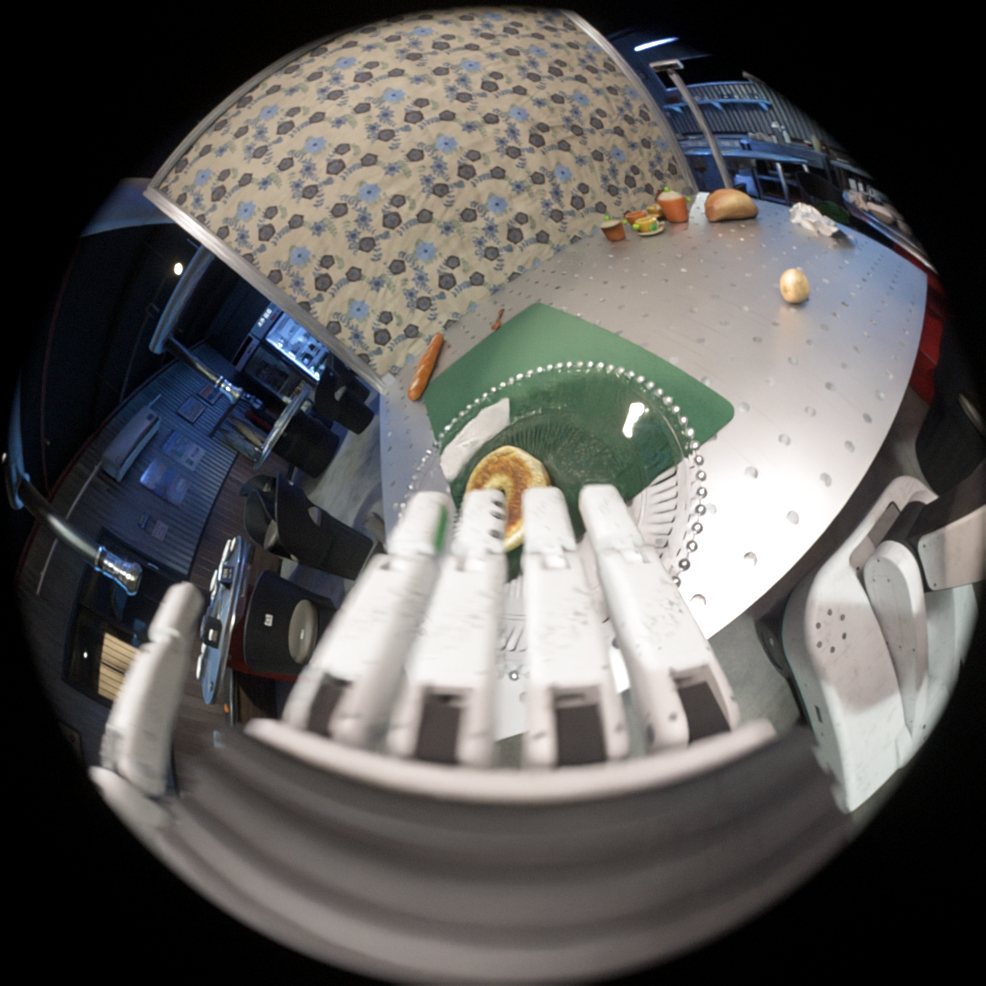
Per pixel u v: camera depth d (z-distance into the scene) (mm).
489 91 220
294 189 305
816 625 267
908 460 304
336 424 3555
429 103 229
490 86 205
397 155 334
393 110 223
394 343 692
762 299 229
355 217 425
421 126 283
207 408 2816
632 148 375
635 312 346
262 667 763
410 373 686
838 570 271
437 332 710
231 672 1445
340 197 372
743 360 223
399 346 702
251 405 3641
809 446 157
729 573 169
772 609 557
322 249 451
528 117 301
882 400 103
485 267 617
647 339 311
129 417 1504
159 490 1766
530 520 87
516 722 201
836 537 489
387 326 653
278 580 944
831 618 251
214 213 233
